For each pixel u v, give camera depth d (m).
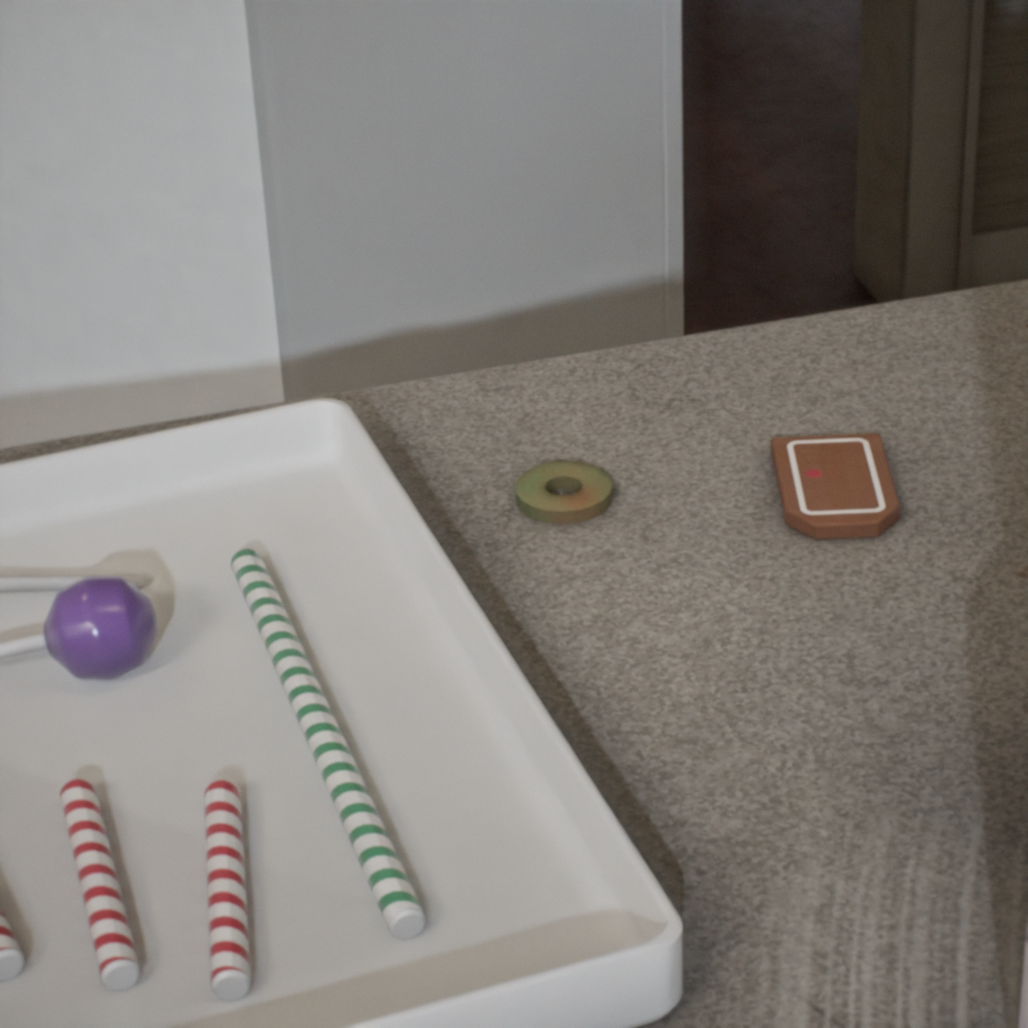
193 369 1.029
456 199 1.093
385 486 0.669
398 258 1.062
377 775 0.590
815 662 0.628
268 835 0.574
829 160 3.067
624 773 0.594
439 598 0.640
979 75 2.570
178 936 0.546
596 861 0.556
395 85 1.029
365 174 1.025
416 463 0.715
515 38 1.104
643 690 0.621
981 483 0.695
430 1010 0.499
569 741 0.605
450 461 0.716
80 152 1.003
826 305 2.755
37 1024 0.525
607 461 0.712
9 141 1.020
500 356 1.161
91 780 0.593
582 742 0.604
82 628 0.611
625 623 0.645
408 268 1.071
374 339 1.061
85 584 0.617
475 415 0.737
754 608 0.649
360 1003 0.526
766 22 3.447
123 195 1.002
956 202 2.643
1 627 0.648
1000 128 2.628
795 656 0.630
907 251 2.661
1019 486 0.693
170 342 1.028
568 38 1.146
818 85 3.259
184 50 0.951
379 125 1.025
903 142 2.607
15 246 1.047
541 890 0.554
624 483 0.702
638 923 0.538
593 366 0.758
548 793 0.579
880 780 0.588
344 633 0.639
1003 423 0.721
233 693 0.620
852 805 0.581
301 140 0.979
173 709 0.615
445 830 0.573
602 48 1.176
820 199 2.977
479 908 0.550
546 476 0.698
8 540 0.682
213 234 0.988
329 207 1.007
